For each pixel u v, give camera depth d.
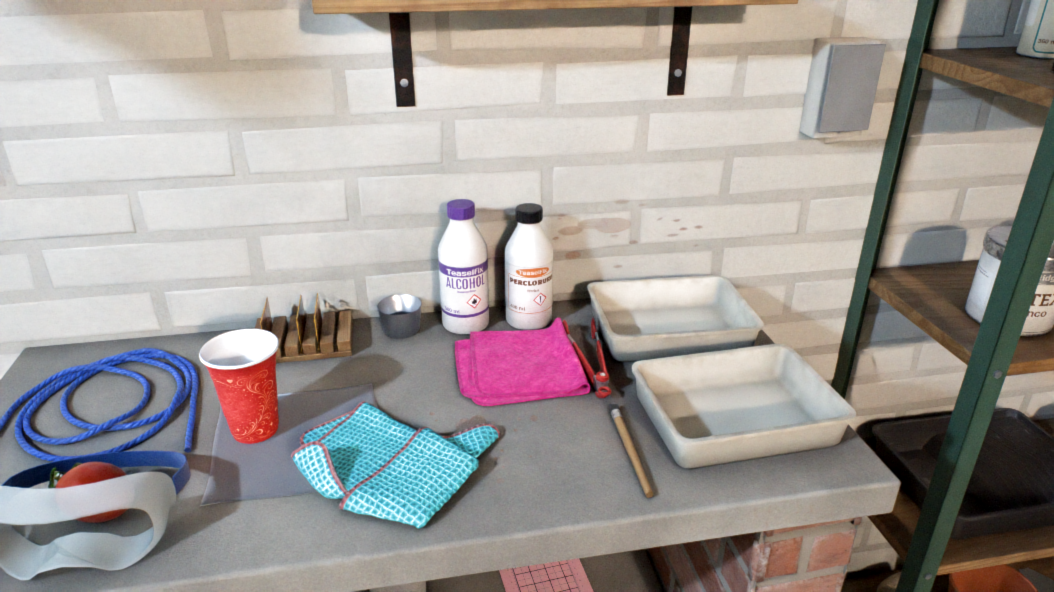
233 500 0.754
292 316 1.040
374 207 1.014
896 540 1.179
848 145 1.108
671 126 1.041
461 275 0.999
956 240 1.223
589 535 0.733
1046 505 1.163
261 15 0.882
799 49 1.026
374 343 1.024
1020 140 1.160
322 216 1.006
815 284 1.210
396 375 0.955
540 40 0.955
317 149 0.964
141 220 0.965
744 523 0.767
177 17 0.867
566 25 0.952
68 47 0.860
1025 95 0.869
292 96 0.929
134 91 0.893
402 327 1.024
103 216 0.952
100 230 0.959
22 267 0.963
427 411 0.888
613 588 1.193
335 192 0.995
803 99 1.061
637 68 0.996
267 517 0.735
